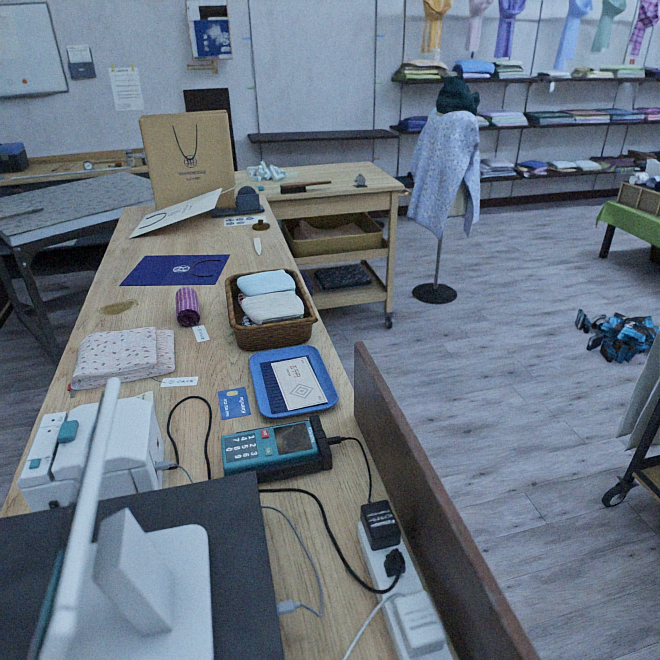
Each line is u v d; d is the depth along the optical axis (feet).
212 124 5.850
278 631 1.493
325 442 2.503
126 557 1.297
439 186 8.803
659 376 5.267
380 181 8.062
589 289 10.600
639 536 5.318
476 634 1.508
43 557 1.716
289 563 2.042
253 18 11.467
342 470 2.486
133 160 11.088
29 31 10.458
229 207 6.416
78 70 11.030
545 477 6.102
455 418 7.098
